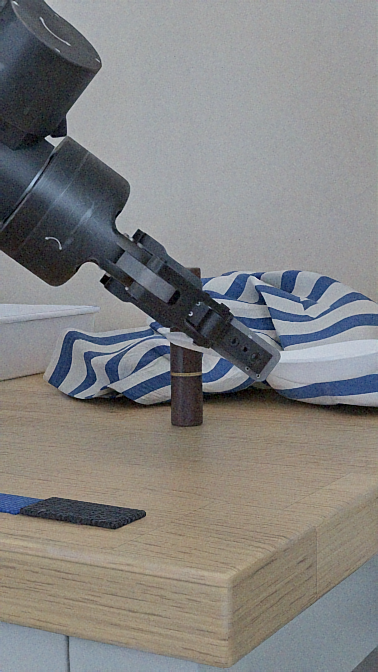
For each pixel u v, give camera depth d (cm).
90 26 111.8
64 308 112.6
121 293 60.0
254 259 104.7
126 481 56.7
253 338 61.1
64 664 49.2
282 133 102.0
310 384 78.6
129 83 110.1
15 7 54.1
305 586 46.9
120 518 48.0
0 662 51.1
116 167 111.8
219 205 106.1
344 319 80.2
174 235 109.0
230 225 105.7
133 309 112.3
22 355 100.2
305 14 99.8
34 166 57.4
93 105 112.5
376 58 96.8
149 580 42.3
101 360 83.5
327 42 99.0
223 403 82.8
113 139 111.6
